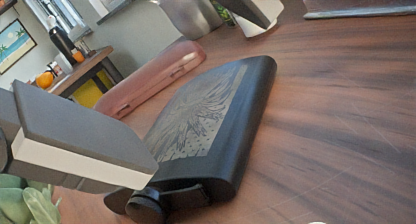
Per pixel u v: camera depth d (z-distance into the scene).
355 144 0.147
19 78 3.606
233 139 0.181
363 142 0.145
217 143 0.182
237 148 0.177
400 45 0.183
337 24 0.261
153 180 0.184
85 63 1.452
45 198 0.244
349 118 0.164
